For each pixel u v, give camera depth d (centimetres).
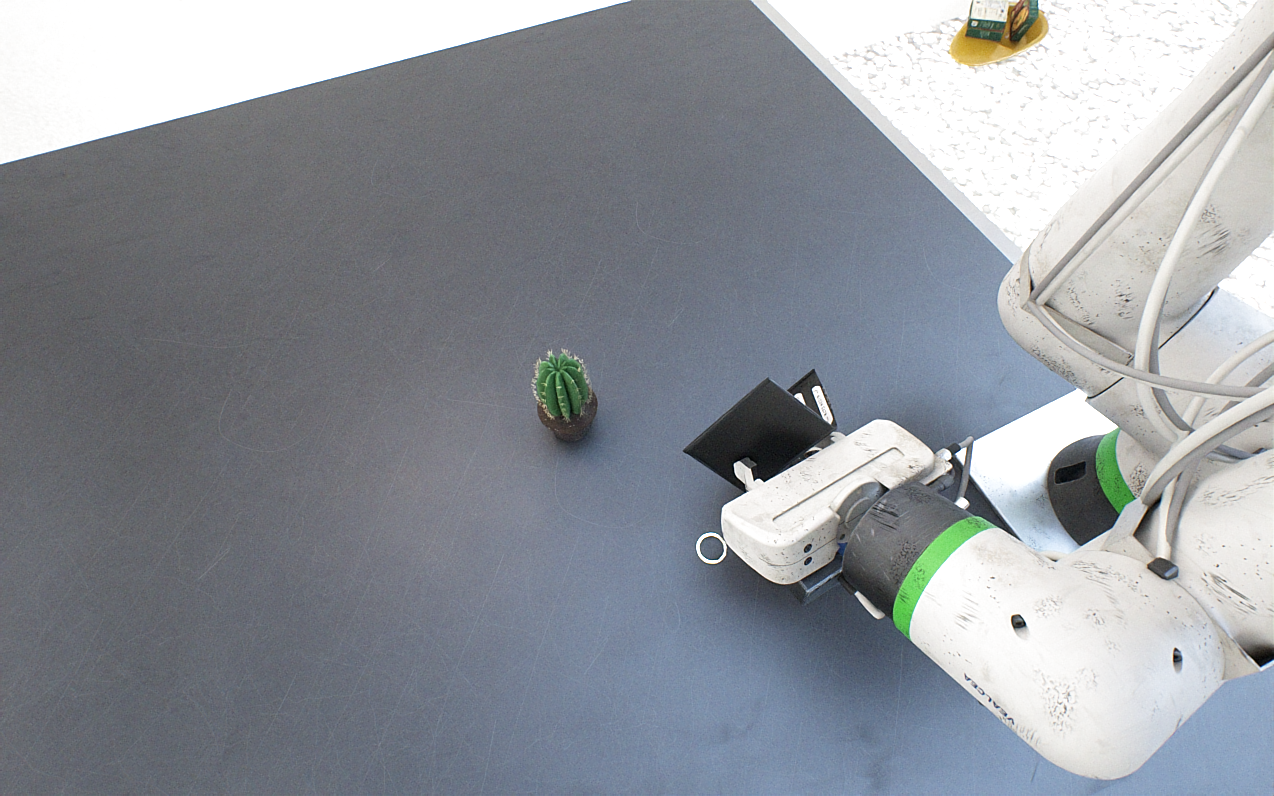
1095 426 69.7
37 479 66.8
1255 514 34.6
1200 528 37.0
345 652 58.3
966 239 85.0
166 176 90.4
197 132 95.3
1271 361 44.8
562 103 99.3
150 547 63.2
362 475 67.2
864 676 57.5
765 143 94.7
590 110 98.4
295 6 143.1
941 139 210.0
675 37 108.5
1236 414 28.9
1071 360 52.8
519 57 105.4
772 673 57.6
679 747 54.6
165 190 89.0
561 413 65.0
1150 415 38.6
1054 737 33.3
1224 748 54.7
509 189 89.4
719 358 75.0
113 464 67.7
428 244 84.0
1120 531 40.6
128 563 62.4
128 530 64.1
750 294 80.0
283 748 54.4
